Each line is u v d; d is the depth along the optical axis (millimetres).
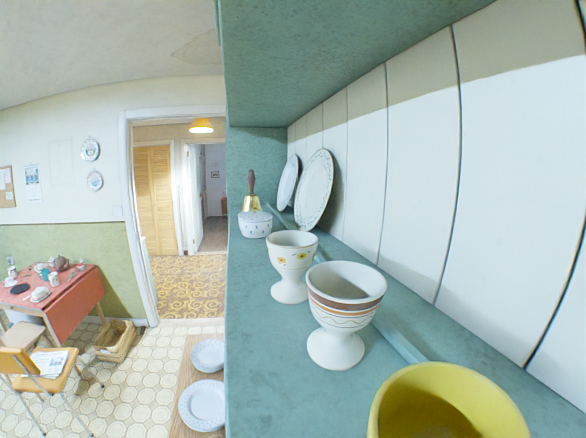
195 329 1844
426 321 143
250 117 525
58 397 755
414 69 169
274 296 192
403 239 211
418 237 189
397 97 201
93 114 1339
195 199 3972
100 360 1222
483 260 119
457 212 144
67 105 1249
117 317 1696
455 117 136
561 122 59
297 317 166
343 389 96
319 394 94
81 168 1396
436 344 117
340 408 84
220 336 787
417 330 135
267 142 675
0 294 770
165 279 2752
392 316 157
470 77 114
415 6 107
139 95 1414
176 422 398
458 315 135
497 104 98
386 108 223
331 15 137
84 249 1515
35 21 429
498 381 71
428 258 175
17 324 842
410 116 187
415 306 165
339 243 341
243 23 150
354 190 309
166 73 1389
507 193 101
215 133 3383
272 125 636
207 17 812
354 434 68
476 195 126
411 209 198
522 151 87
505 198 102
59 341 879
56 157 1307
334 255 293
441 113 150
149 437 753
